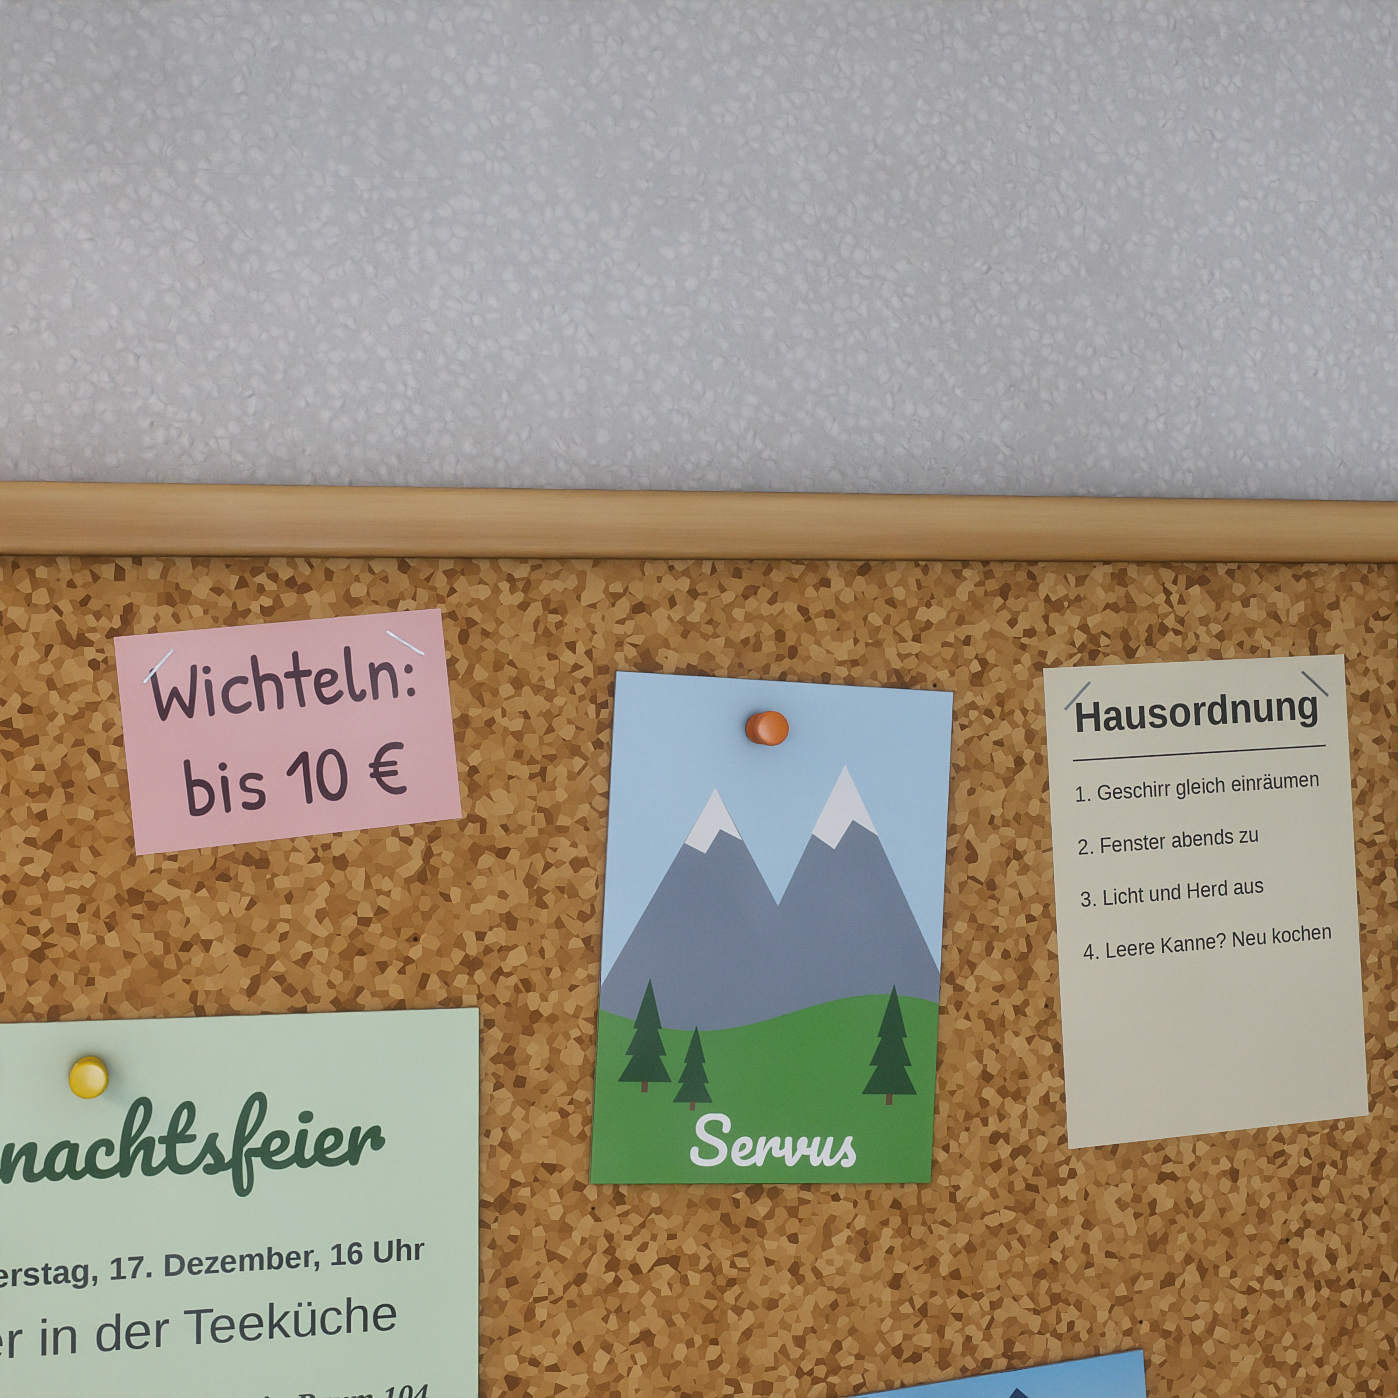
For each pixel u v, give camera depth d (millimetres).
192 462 578
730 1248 602
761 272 623
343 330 590
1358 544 655
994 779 627
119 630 561
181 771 565
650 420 613
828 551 609
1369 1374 656
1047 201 648
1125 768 638
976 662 626
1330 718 658
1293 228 670
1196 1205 642
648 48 615
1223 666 648
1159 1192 638
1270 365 667
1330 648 658
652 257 614
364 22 593
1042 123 648
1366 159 678
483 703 587
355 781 577
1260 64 668
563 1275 589
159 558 564
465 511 581
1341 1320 654
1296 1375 649
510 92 604
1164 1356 638
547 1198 589
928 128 638
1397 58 682
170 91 578
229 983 567
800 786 609
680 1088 598
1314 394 671
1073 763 634
